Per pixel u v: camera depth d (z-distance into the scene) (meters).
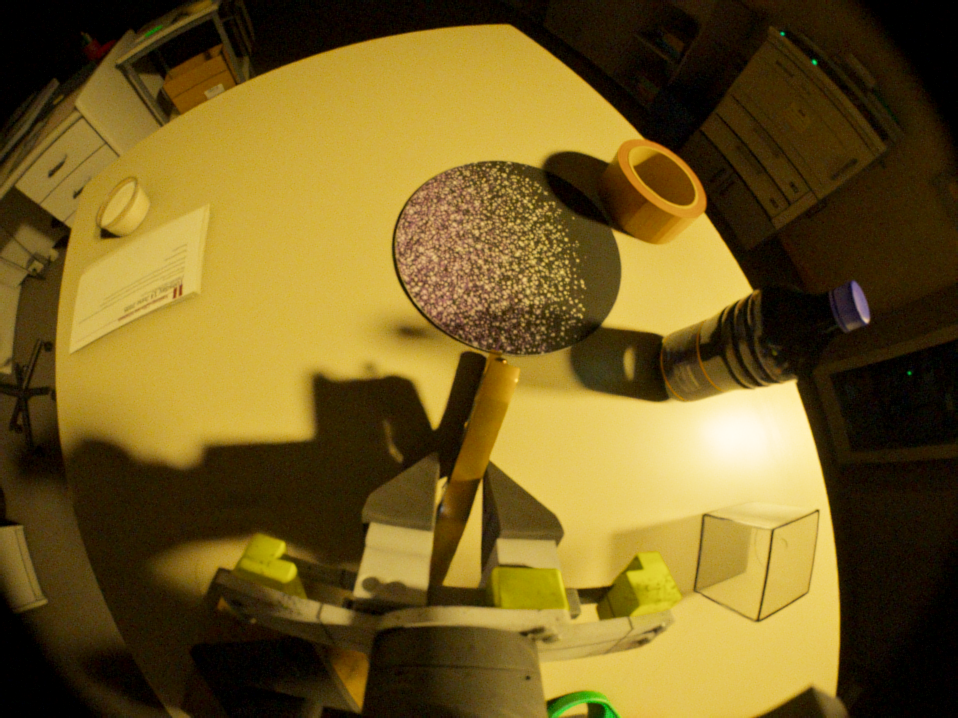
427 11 1.656
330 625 0.070
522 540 0.104
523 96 0.316
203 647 0.128
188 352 0.205
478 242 0.249
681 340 0.205
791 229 1.277
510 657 0.061
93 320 0.185
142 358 0.197
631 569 0.100
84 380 0.180
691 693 0.166
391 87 0.301
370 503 0.104
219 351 0.209
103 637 0.488
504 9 1.779
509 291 0.241
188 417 0.193
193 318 0.212
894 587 0.518
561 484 0.212
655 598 0.081
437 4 1.719
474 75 0.321
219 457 0.190
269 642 0.143
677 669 0.175
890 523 0.634
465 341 0.228
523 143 0.291
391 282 0.237
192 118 0.273
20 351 0.714
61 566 0.526
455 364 0.226
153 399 0.191
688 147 1.174
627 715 0.160
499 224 0.256
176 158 0.253
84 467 0.160
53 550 0.533
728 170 1.046
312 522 0.188
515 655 0.062
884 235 0.731
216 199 0.242
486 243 0.250
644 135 1.405
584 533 0.205
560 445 0.219
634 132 0.324
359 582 0.080
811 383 1.143
